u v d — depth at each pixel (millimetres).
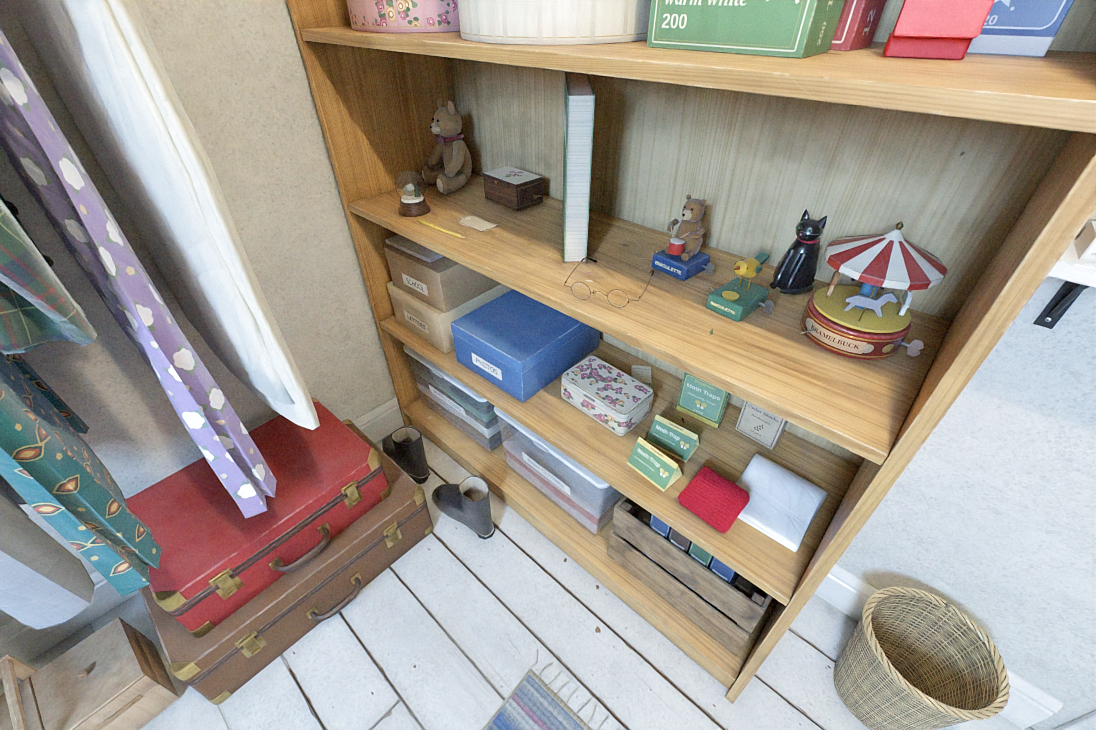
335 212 1263
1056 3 506
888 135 727
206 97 968
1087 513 788
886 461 564
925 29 501
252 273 689
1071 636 895
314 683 1118
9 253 472
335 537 1203
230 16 943
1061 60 507
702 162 941
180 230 622
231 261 623
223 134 1015
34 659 1163
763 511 924
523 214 1162
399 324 1455
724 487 921
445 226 1109
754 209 915
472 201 1235
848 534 649
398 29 887
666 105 937
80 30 485
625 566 1215
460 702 1085
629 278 905
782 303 829
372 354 1550
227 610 1042
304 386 771
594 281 897
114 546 706
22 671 980
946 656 1008
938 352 699
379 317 1461
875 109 723
